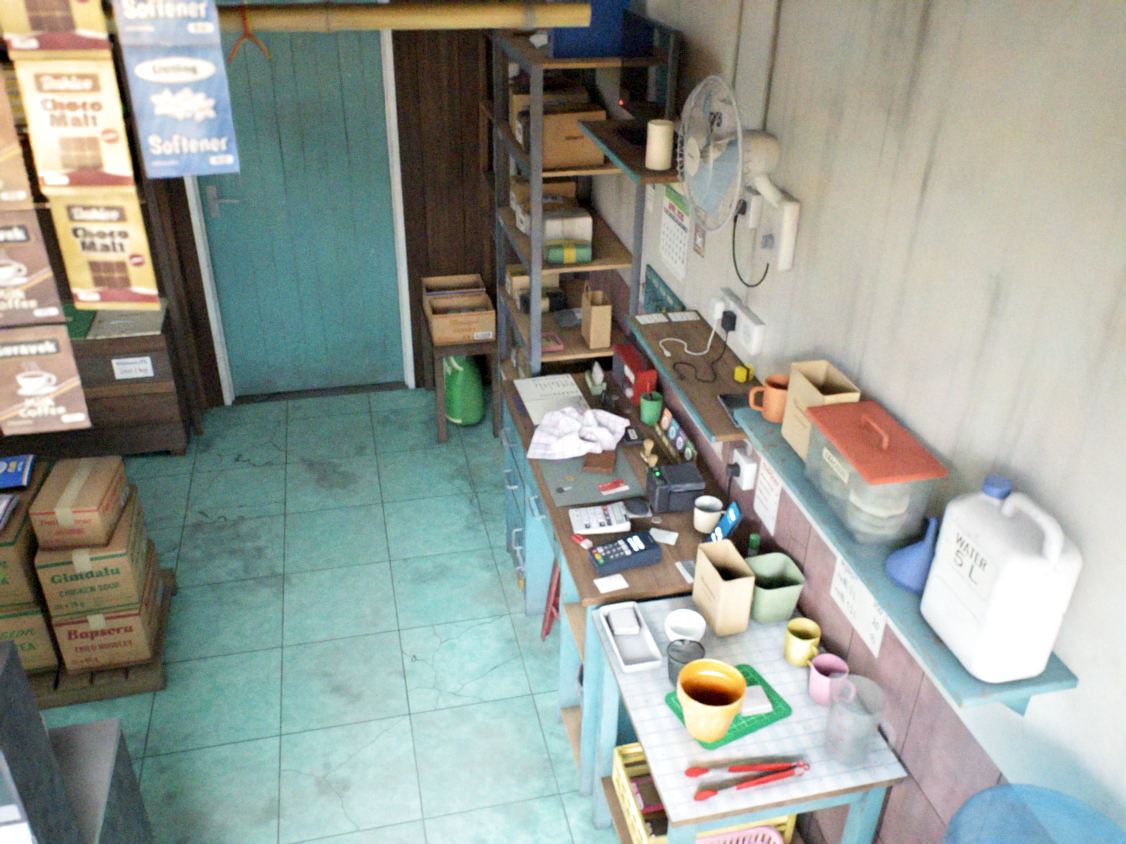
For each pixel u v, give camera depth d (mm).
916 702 1948
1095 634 1443
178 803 2786
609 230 3726
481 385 4612
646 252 3363
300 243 4557
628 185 3489
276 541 3854
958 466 1731
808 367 2033
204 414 4715
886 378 1935
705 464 3002
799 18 2135
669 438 3067
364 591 3602
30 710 1420
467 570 3719
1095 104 1341
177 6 874
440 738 3008
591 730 2691
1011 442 1584
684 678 2059
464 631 3426
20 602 2936
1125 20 1278
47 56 877
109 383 4120
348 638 3385
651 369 3251
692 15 2738
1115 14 1293
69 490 2909
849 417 1858
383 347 4918
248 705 3110
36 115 900
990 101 1551
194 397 4441
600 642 2531
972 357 1661
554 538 2791
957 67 1623
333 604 3536
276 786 2842
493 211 4618
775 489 2503
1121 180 1310
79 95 895
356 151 4408
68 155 914
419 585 3637
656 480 2741
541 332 3714
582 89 3618
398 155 4383
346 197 4500
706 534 2682
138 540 3136
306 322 4757
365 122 4354
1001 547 1387
